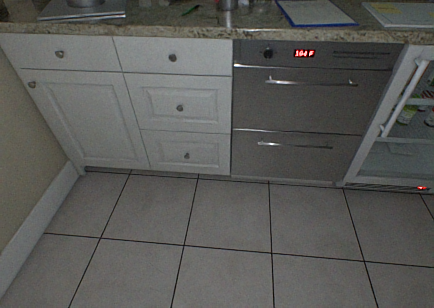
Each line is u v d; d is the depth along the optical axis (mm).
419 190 1455
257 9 1015
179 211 1425
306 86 1035
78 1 998
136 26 900
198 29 886
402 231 1328
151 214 1413
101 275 1187
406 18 900
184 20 932
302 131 1193
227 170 1427
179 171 1472
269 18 938
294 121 1159
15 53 1054
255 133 1228
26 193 1238
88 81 1114
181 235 1324
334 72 984
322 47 924
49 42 1007
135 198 1490
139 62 1030
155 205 1455
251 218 1390
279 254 1248
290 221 1375
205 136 1269
